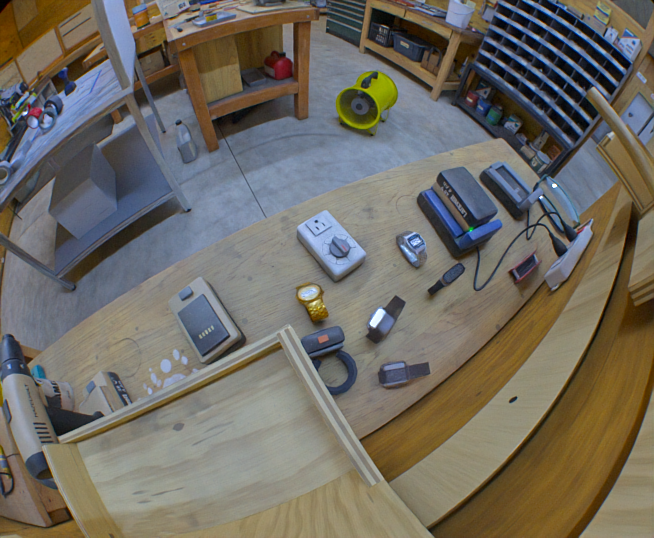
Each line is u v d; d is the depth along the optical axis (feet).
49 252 4.162
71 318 3.674
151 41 8.568
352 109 5.908
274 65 4.685
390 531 0.252
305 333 1.300
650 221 0.357
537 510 0.195
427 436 0.770
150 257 4.366
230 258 1.425
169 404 0.589
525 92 5.304
